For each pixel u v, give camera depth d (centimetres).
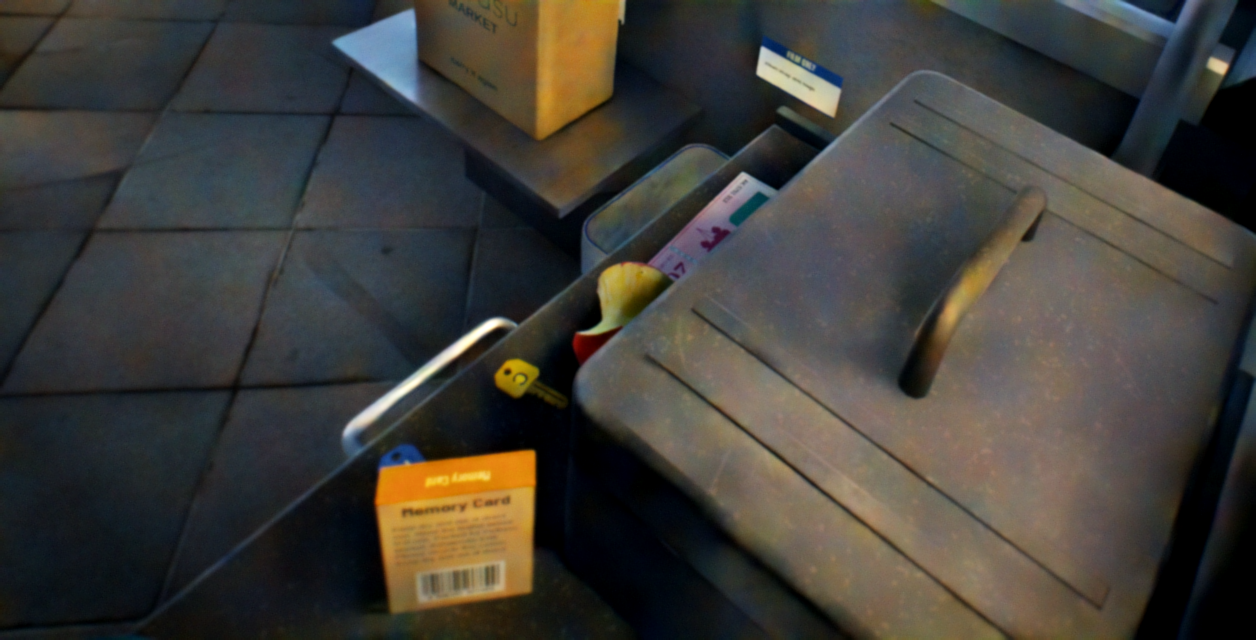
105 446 135.9
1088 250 55.5
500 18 122.4
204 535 127.9
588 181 122.7
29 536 124.7
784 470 41.1
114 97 196.1
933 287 51.3
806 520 39.4
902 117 63.4
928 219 55.7
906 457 42.3
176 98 198.4
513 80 125.9
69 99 193.7
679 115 136.7
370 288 165.4
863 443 42.8
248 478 135.1
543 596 49.0
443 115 129.4
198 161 184.5
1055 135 64.6
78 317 152.5
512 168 122.7
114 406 141.1
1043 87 103.7
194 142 188.6
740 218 58.1
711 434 42.0
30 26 211.1
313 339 155.3
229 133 192.1
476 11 125.2
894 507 40.4
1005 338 49.0
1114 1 93.8
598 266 68.0
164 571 123.5
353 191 183.8
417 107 130.6
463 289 168.1
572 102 130.3
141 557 124.5
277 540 49.5
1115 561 39.8
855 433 43.1
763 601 39.0
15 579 120.3
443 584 46.8
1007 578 38.5
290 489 134.6
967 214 56.6
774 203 55.0
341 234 174.5
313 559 49.0
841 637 36.5
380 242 174.2
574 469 45.4
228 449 138.1
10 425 136.5
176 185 178.6
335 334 156.7
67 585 120.6
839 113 123.3
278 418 143.2
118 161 181.6
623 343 45.4
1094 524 41.1
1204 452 45.1
